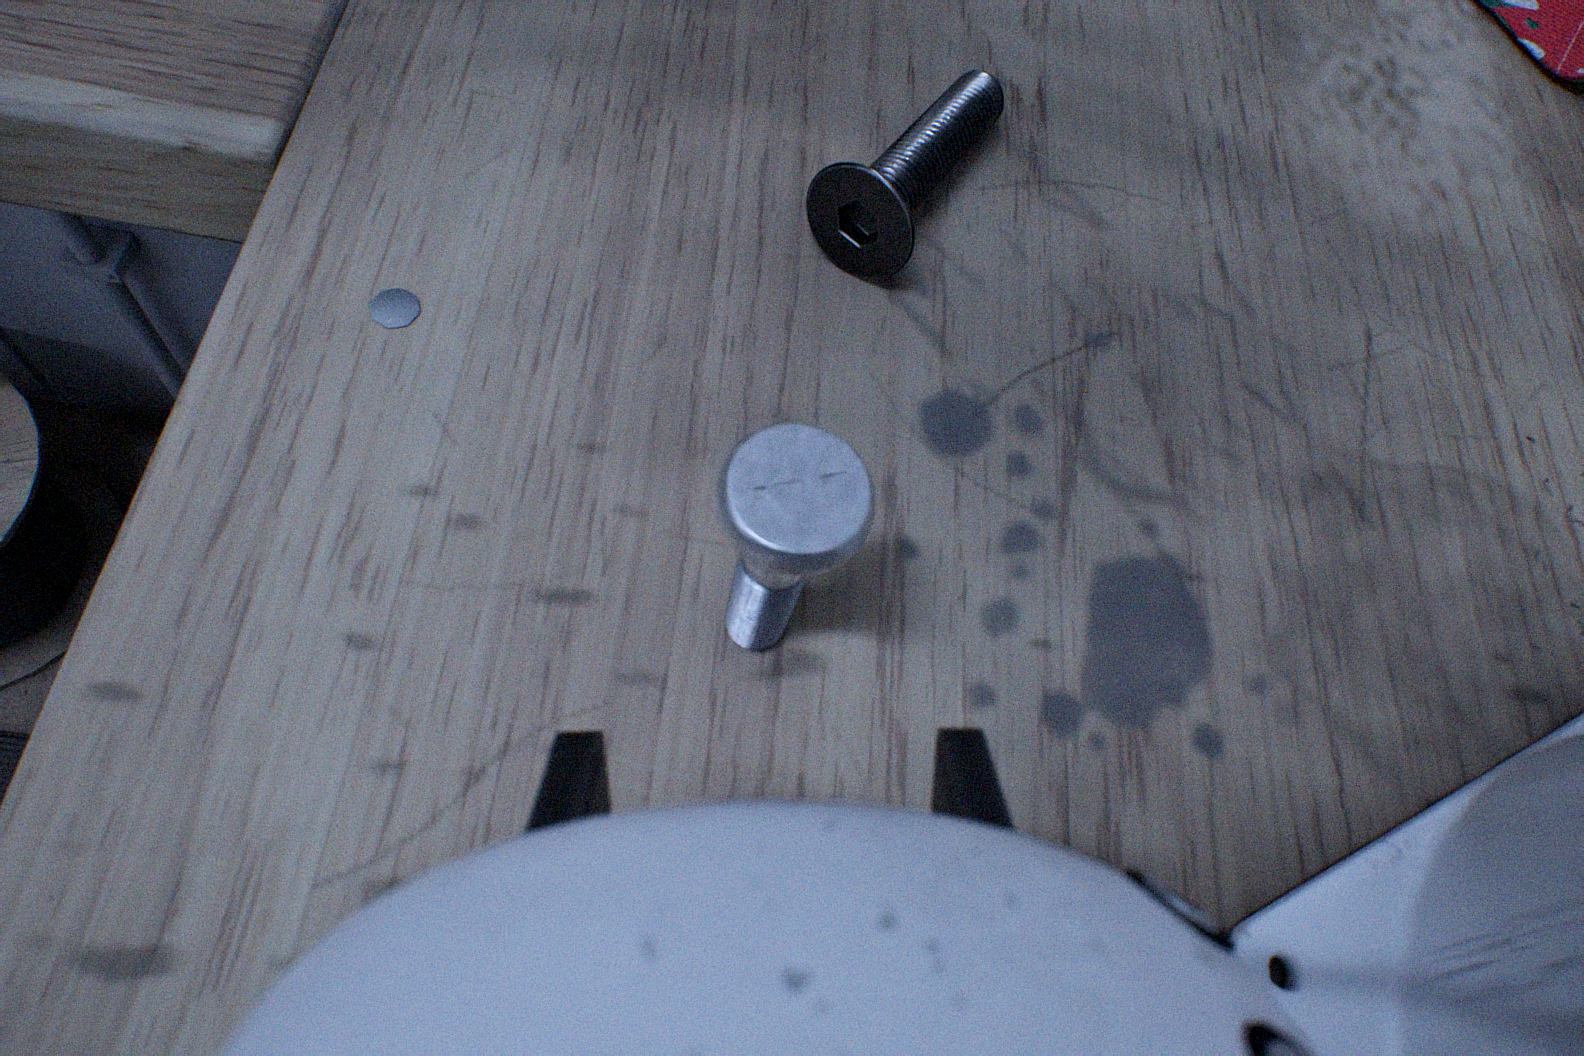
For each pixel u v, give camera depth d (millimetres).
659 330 186
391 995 52
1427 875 155
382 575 158
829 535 119
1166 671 171
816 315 193
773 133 212
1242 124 237
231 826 139
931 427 185
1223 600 180
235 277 177
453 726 150
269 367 170
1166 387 199
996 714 164
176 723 144
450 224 189
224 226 208
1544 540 198
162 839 137
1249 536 187
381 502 163
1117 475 188
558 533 165
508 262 187
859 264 195
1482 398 211
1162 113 234
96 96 188
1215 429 197
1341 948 150
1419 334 217
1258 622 179
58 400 1070
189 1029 128
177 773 141
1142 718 167
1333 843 164
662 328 186
